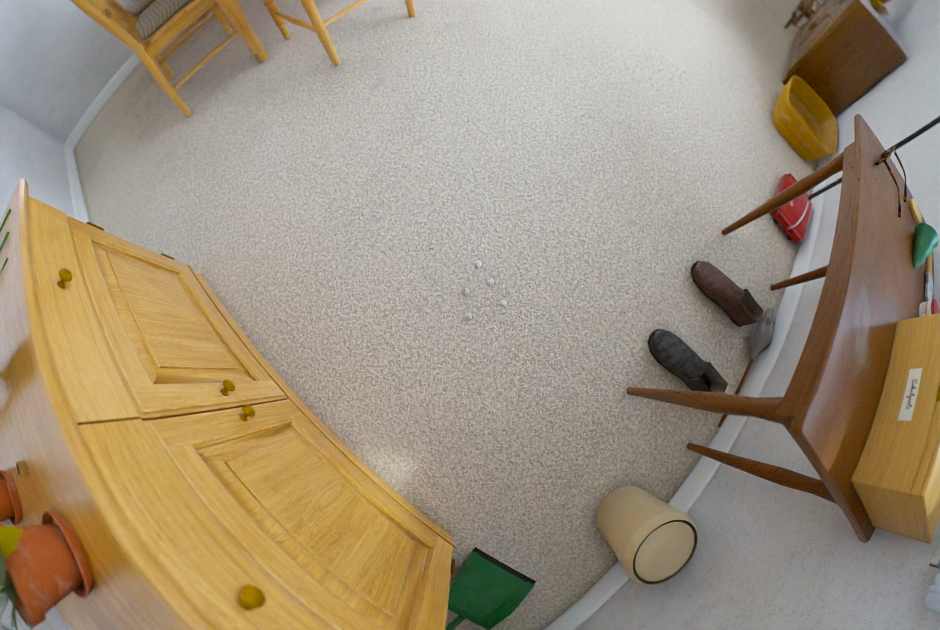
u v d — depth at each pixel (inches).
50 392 7.83
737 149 40.77
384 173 40.25
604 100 41.86
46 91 28.99
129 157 43.41
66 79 32.61
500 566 32.69
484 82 42.43
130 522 8.26
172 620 6.29
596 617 27.20
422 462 34.95
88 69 36.89
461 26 44.74
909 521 5.07
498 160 40.25
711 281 35.36
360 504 25.80
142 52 27.17
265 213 39.87
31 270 9.58
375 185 40.01
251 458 19.93
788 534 16.14
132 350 16.53
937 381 5.87
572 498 33.94
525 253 38.32
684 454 34.24
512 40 44.00
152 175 42.15
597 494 33.92
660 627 19.72
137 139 44.07
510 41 43.96
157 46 28.76
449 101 41.92
